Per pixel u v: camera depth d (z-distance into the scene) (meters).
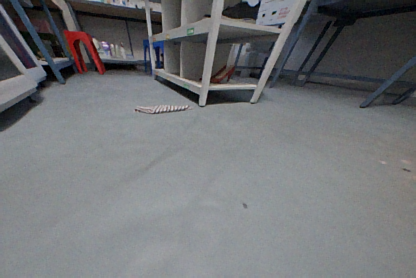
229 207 0.311
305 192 0.358
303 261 0.233
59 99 0.897
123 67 2.753
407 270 0.230
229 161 0.450
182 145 0.515
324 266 0.229
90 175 0.368
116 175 0.373
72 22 2.122
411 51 1.197
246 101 1.105
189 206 0.308
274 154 0.497
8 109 0.714
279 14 1.413
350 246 0.257
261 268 0.223
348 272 0.224
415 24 1.150
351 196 0.355
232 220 0.286
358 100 1.367
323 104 1.156
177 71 1.433
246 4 0.704
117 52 2.385
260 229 0.274
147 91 1.215
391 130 0.749
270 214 0.302
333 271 0.224
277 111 0.927
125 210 0.292
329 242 0.260
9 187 0.324
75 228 0.258
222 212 0.300
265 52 2.106
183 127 0.644
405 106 1.254
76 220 0.270
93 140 0.512
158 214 0.289
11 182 0.336
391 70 1.308
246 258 0.233
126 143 0.506
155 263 0.221
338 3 1.150
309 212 0.311
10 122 0.594
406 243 0.266
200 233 0.262
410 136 0.695
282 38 0.751
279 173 0.414
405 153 0.552
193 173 0.395
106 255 0.226
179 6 1.084
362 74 1.467
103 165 0.403
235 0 0.878
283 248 0.248
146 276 0.207
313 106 1.084
